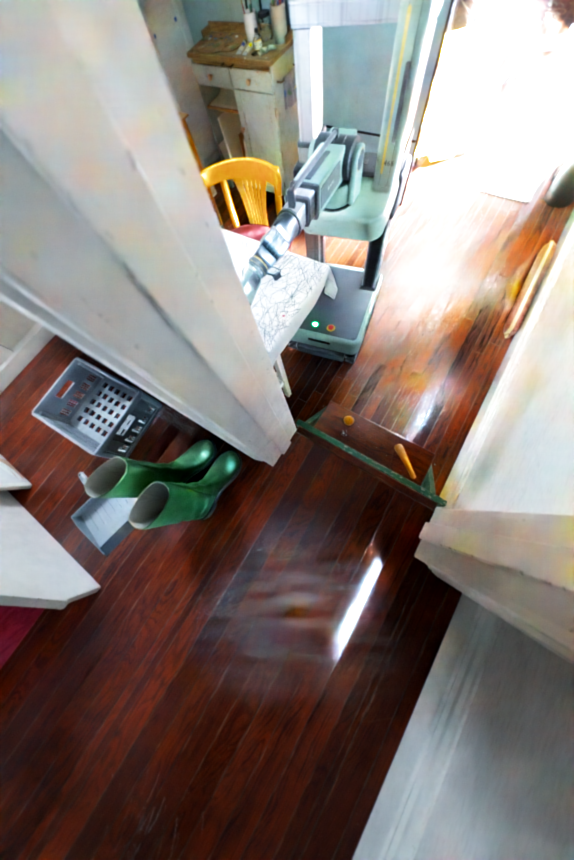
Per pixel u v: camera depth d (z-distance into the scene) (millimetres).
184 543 995
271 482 1022
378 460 1237
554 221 1861
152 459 1124
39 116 142
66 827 783
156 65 181
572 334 1064
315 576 900
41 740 861
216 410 469
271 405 694
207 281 311
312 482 1000
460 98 2436
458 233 1946
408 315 1785
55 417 1154
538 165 2035
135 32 166
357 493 965
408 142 953
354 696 786
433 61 1419
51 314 238
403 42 678
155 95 189
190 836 740
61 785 816
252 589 914
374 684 788
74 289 203
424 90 1522
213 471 1000
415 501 930
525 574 418
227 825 736
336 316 1553
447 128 2330
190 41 1902
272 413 695
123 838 758
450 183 2116
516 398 1225
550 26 2592
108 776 807
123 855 747
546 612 368
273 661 841
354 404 1639
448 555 681
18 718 890
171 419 1173
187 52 1740
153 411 1161
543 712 483
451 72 2581
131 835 757
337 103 1778
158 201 224
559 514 432
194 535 999
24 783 831
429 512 913
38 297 189
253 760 772
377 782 722
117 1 154
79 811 790
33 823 797
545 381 1068
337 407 1349
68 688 897
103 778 807
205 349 348
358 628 837
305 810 724
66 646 939
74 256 193
